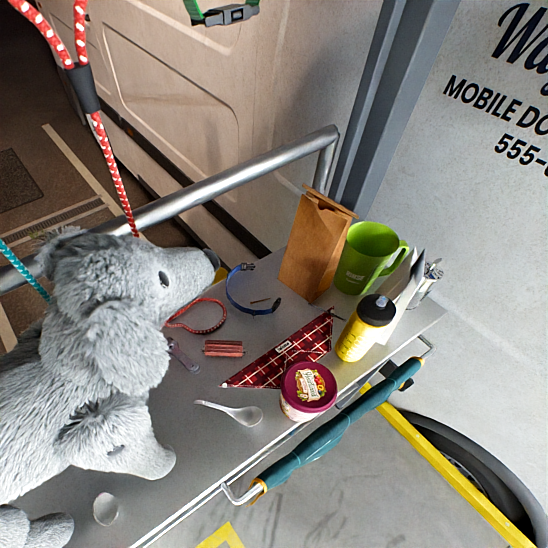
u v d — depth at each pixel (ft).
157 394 2.323
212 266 1.211
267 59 3.510
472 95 2.309
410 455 4.595
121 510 1.954
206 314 2.665
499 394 3.345
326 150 2.527
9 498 1.202
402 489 4.378
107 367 0.942
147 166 8.381
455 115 2.442
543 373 2.884
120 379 1.005
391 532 4.132
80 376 1.119
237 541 4.121
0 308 8.375
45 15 8.670
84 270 0.900
